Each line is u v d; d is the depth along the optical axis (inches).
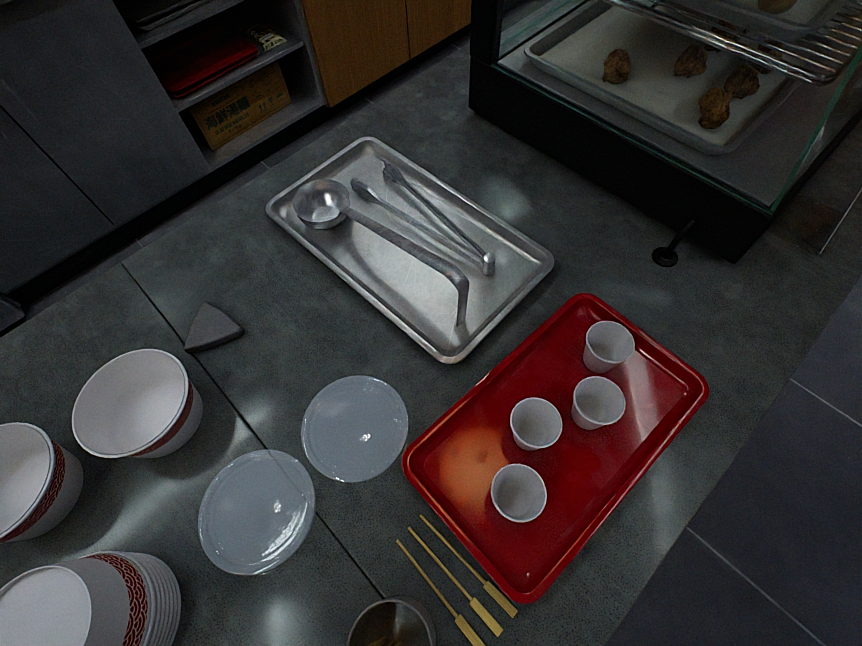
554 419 18.18
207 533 18.13
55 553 18.01
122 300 23.90
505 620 16.29
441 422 19.24
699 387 19.63
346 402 20.60
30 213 58.66
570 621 16.20
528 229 25.10
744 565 47.77
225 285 24.10
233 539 17.99
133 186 65.76
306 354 21.88
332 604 16.76
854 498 50.48
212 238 25.75
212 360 21.93
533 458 18.92
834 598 46.03
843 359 58.54
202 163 71.07
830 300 22.13
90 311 23.64
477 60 26.56
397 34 82.29
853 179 25.90
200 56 69.62
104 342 22.68
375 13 76.43
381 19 77.98
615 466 18.63
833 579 46.83
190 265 24.86
